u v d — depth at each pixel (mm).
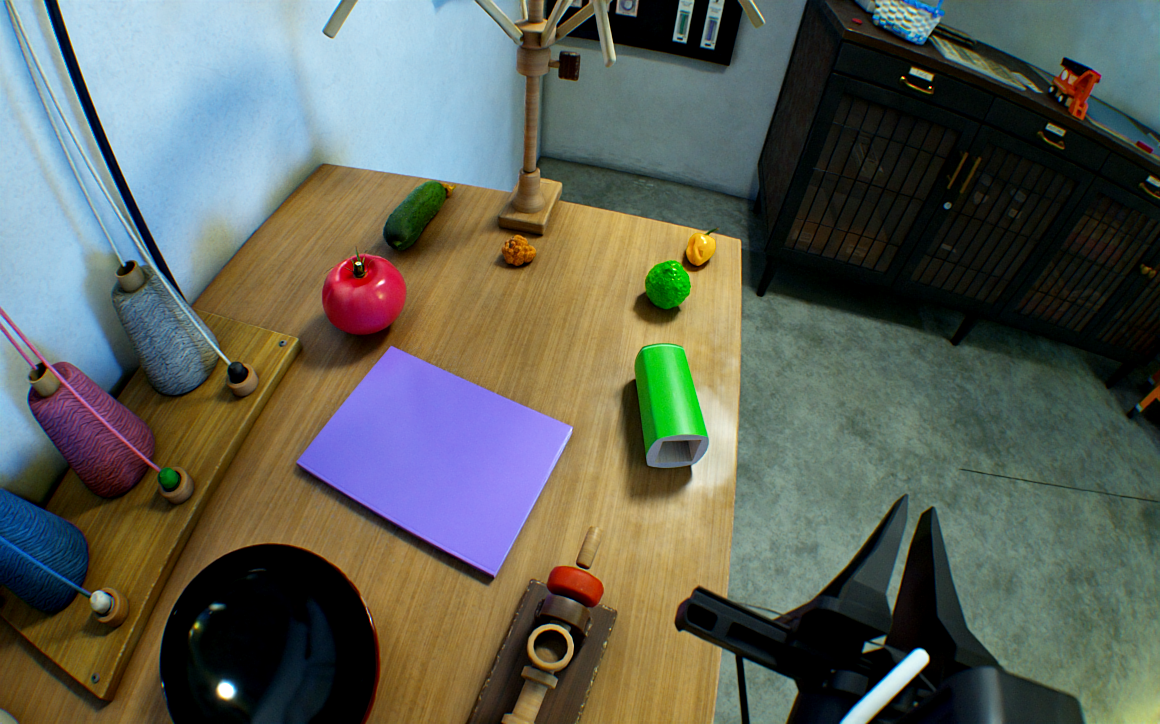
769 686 1103
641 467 532
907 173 1471
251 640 354
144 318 433
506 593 437
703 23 1884
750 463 1521
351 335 607
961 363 1877
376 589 423
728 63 1965
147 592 363
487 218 773
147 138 477
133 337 441
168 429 473
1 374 340
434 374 570
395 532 461
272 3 606
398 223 680
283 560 373
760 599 1252
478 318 643
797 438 1591
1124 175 1209
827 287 2083
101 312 465
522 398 574
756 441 1573
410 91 1100
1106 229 1359
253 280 651
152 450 448
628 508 502
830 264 1785
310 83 754
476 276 691
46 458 402
